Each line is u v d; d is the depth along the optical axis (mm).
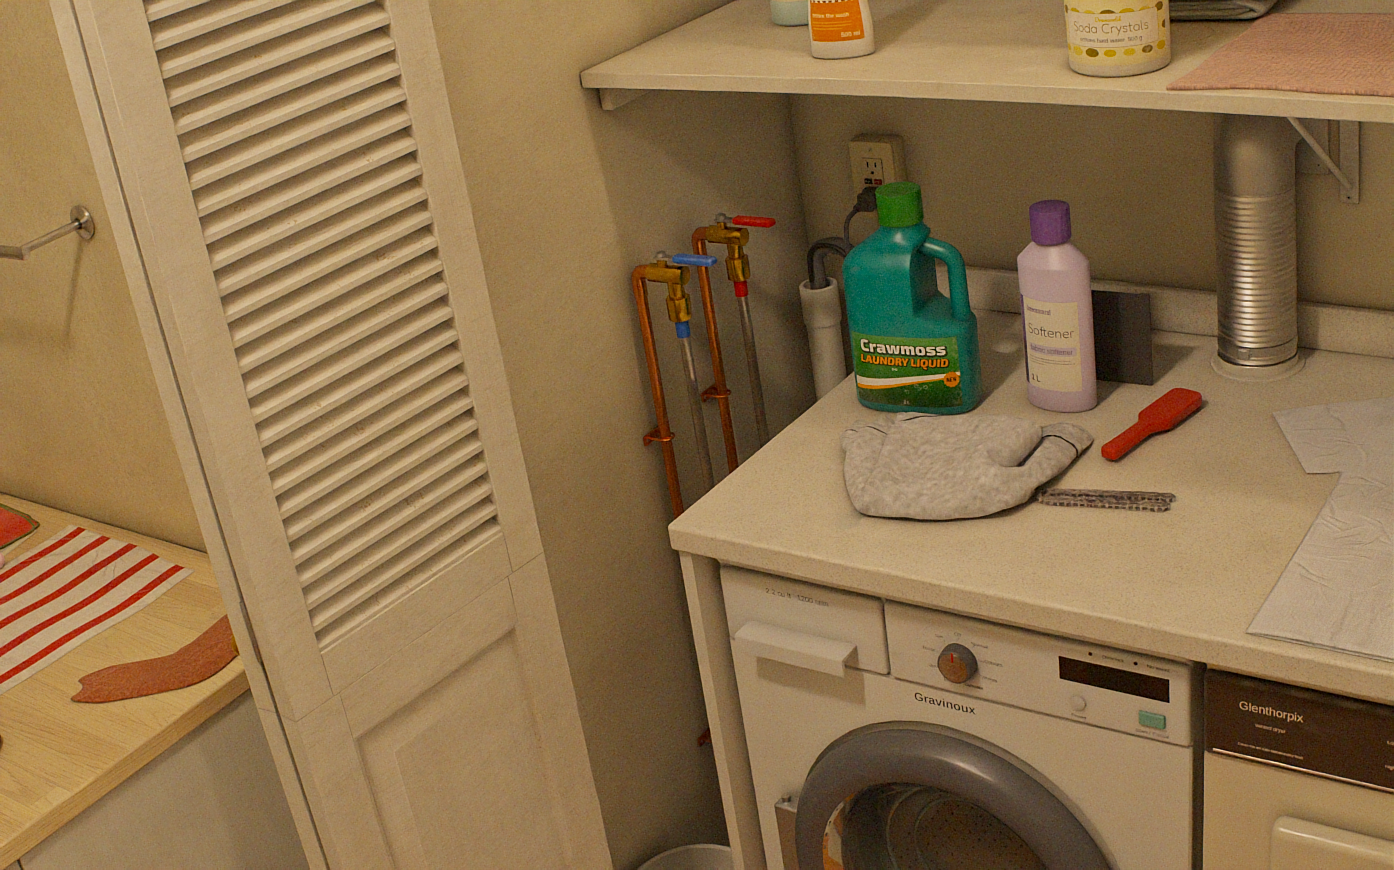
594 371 2241
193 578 2199
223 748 1975
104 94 1454
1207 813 1804
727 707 2170
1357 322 2128
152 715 1914
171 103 1493
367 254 1716
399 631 1818
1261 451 1966
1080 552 1837
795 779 2170
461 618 1886
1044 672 1847
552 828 2078
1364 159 2048
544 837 2064
